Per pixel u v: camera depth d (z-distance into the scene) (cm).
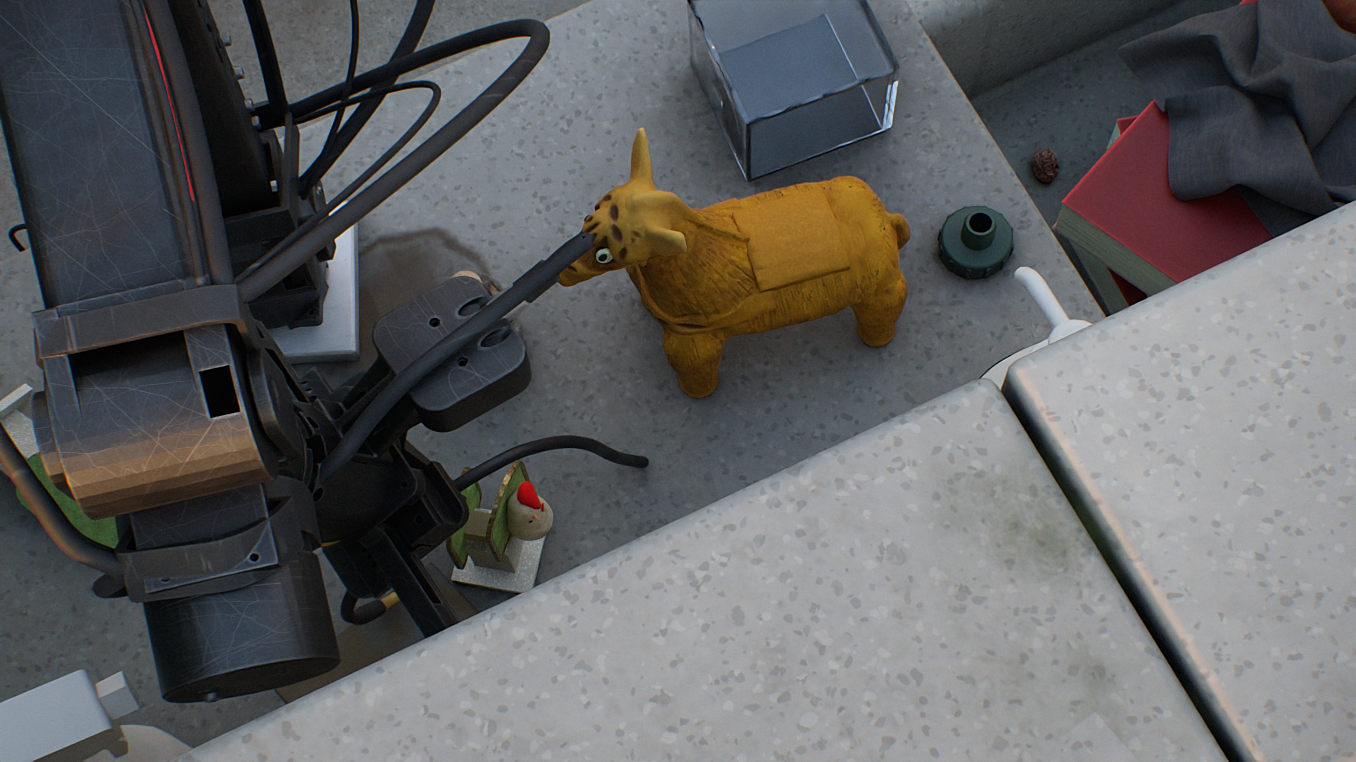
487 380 88.3
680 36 124.4
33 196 77.2
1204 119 144.6
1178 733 76.1
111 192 77.2
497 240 121.1
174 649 81.6
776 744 76.4
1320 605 77.3
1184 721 76.3
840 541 78.4
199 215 75.7
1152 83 146.6
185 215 75.5
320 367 119.3
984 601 77.6
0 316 120.6
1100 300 156.2
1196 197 142.8
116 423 75.9
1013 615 77.5
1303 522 78.2
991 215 116.9
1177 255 142.7
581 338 119.4
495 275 120.6
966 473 79.0
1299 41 145.8
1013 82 161.0
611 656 77.4
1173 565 77.8
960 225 118.9
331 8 215.9
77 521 114.8
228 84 98.6
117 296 76.4
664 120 123.0
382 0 216.0
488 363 88.5
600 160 122.4
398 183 79.8
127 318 75.6
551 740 76.6
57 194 77.2
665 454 117.4
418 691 77.2
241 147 100.4
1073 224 145.5
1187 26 144.7
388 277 120.6
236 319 75.1
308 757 76.6
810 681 77.0
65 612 115.7
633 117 123.1
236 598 81.4
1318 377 79.7
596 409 118.2
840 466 79.2
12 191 211.1
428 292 89.8
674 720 76.7
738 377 118.5
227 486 78.1
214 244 75.5
